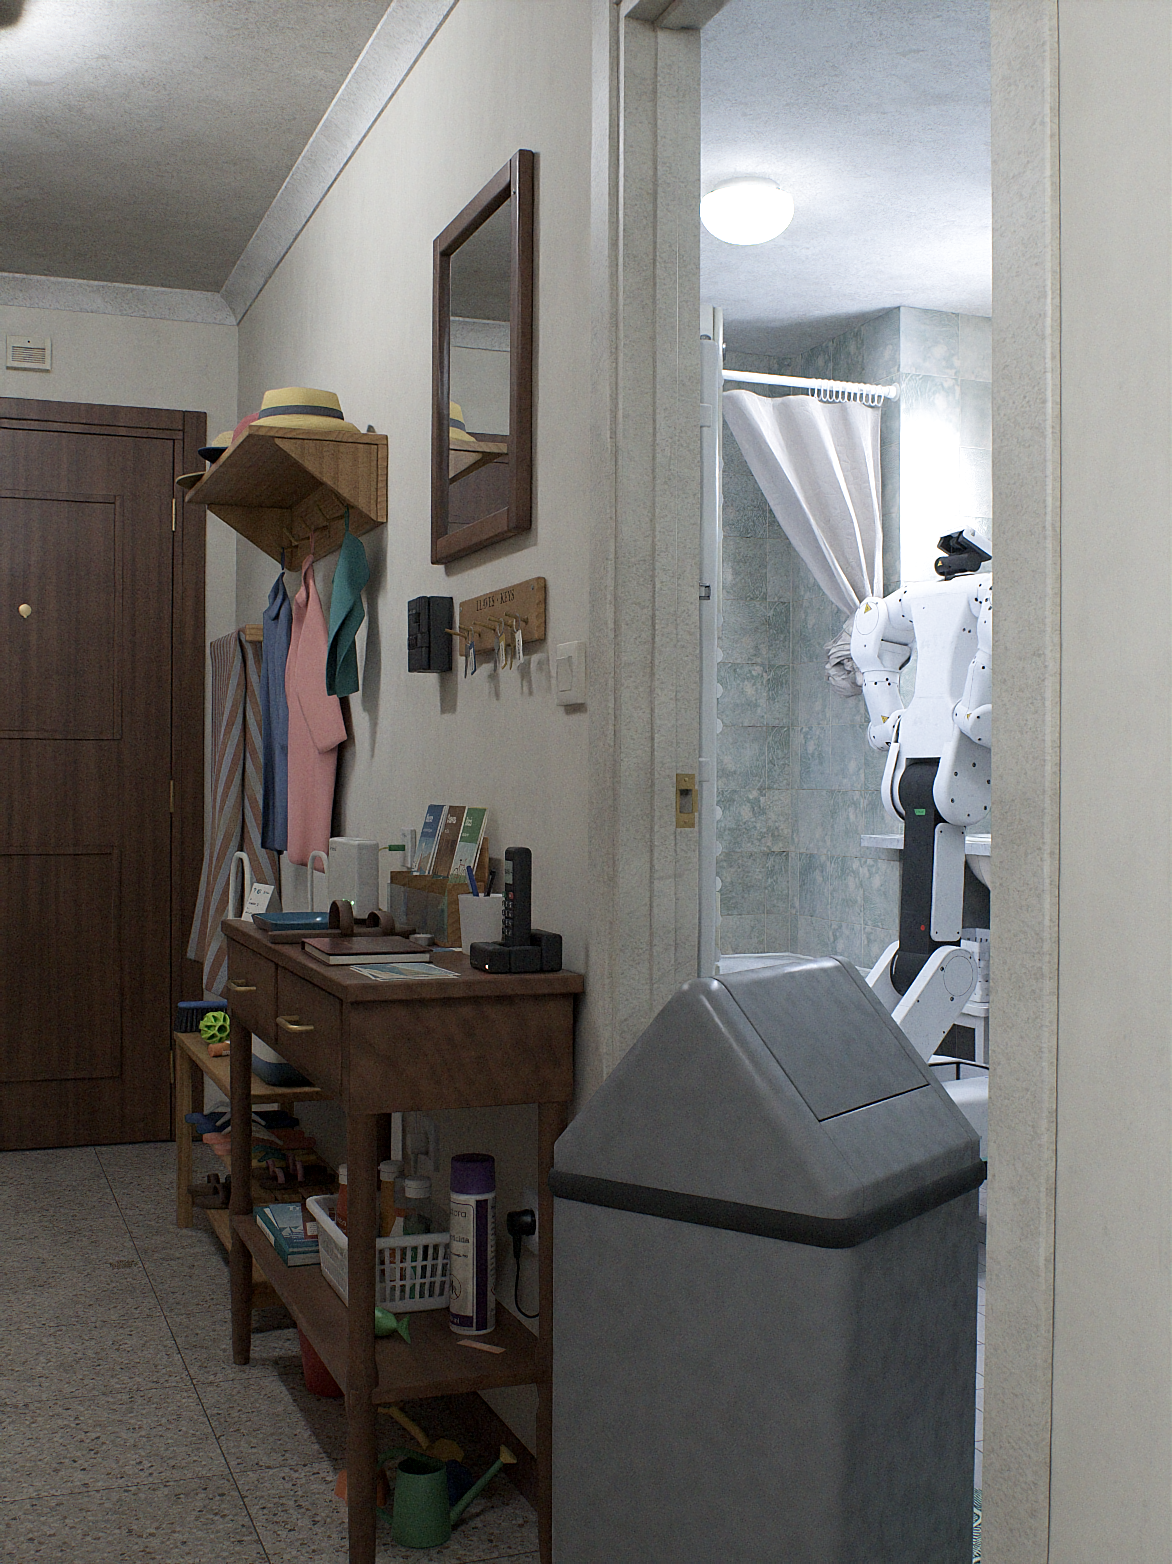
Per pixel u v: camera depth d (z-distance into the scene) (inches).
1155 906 47.10
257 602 179.88
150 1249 147.24
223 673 177.38
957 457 196.53
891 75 129.51
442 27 114.77
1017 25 52.14
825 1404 65.14
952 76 129.50
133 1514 93.66
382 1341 91.57
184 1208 154.26
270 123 139.91
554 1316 73.22
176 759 190.80
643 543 84.14
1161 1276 46.70
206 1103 192.36
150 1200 164.39
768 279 183.96
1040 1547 51.07
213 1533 91.44
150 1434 105.37
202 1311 130.20
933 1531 71.71
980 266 178.30
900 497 193.83
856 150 145.42
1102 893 49.29
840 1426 65.12
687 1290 68.92
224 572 192.74
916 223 164.63
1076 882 50.43
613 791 84.66
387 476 128.03
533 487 96.63
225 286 186.05
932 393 195.28
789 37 122.96
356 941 96.71
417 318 120.26
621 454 83.80
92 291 185.75
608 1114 71.31
